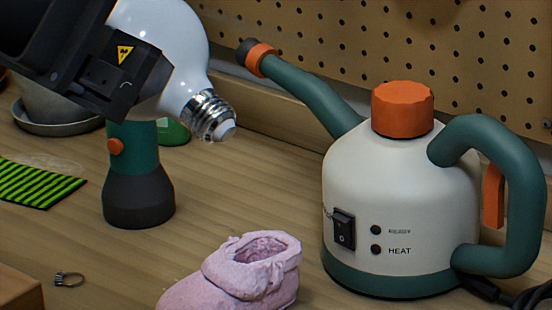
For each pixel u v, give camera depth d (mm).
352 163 1032
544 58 1085
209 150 1287
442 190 1021
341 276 1064
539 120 1112
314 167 1260
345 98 1260
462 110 1155
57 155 1270
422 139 1039
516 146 971
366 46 1190
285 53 1251
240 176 1240
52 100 1291
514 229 986
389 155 1024
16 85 1414
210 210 1180
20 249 1113
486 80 1128
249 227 1155
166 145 1291
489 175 1000
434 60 1152
